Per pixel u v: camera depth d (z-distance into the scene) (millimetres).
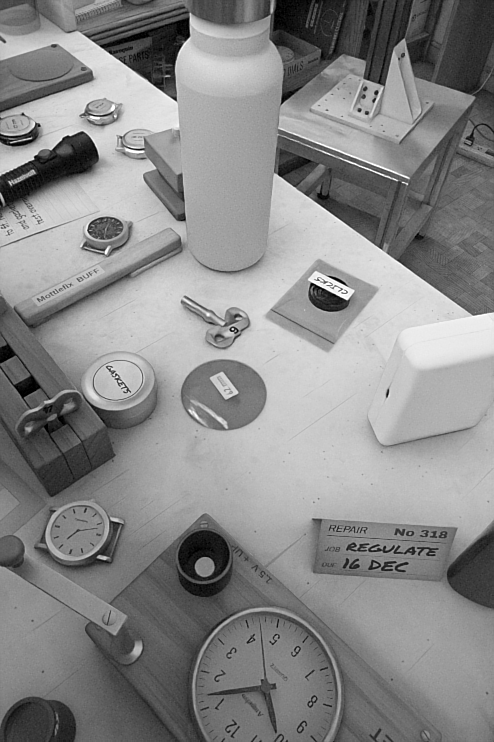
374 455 392
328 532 325
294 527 360
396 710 274
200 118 379
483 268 1841
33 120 601
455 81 2372
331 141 1403
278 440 396
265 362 436
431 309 474
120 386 388
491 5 2191
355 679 282
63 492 369
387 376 357
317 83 1568
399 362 337
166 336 449
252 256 479
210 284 484
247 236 458
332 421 407
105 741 290
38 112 633
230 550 295
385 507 370
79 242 510
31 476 375
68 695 302
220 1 326
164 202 533
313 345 448
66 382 372
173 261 499
